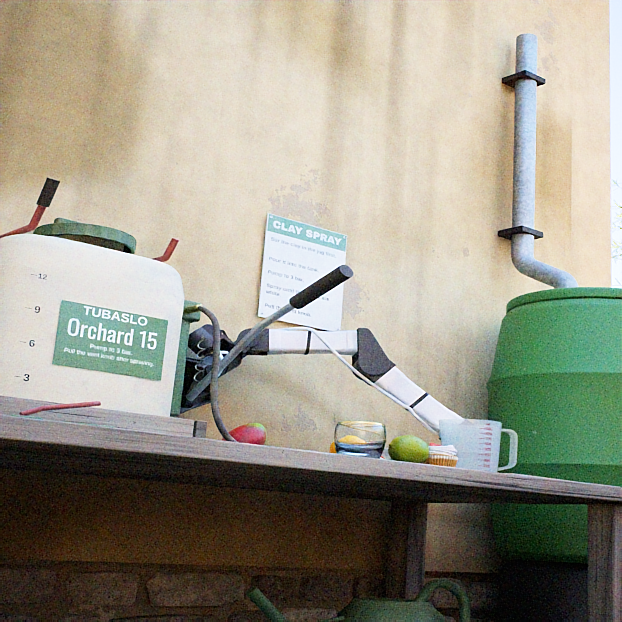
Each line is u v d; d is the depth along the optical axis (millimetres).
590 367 2490
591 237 3320
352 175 2701
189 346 2232
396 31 2910
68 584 2038
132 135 2298
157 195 2311
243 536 2292
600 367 2487
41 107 2166
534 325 2611
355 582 2492
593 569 2084
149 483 2169
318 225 2596
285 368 2450
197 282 2337
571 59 3429
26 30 2177
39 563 2008
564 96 3366
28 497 2000
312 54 2689
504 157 3115
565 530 2418
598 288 2585
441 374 2781
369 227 2707
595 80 3497
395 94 2861
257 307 2430
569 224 3258
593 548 2096
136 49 2344
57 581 2031
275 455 1543
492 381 2673
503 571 2588
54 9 2228
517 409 2559
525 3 3322
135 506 2139
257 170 2505
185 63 2425
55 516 2027
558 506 2433
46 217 2129
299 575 2400
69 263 1772
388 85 2849
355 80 2772
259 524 2325
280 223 2506
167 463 1586
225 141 2459
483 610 2736
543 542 2441
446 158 2947
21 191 2104
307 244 2548
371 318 2654
